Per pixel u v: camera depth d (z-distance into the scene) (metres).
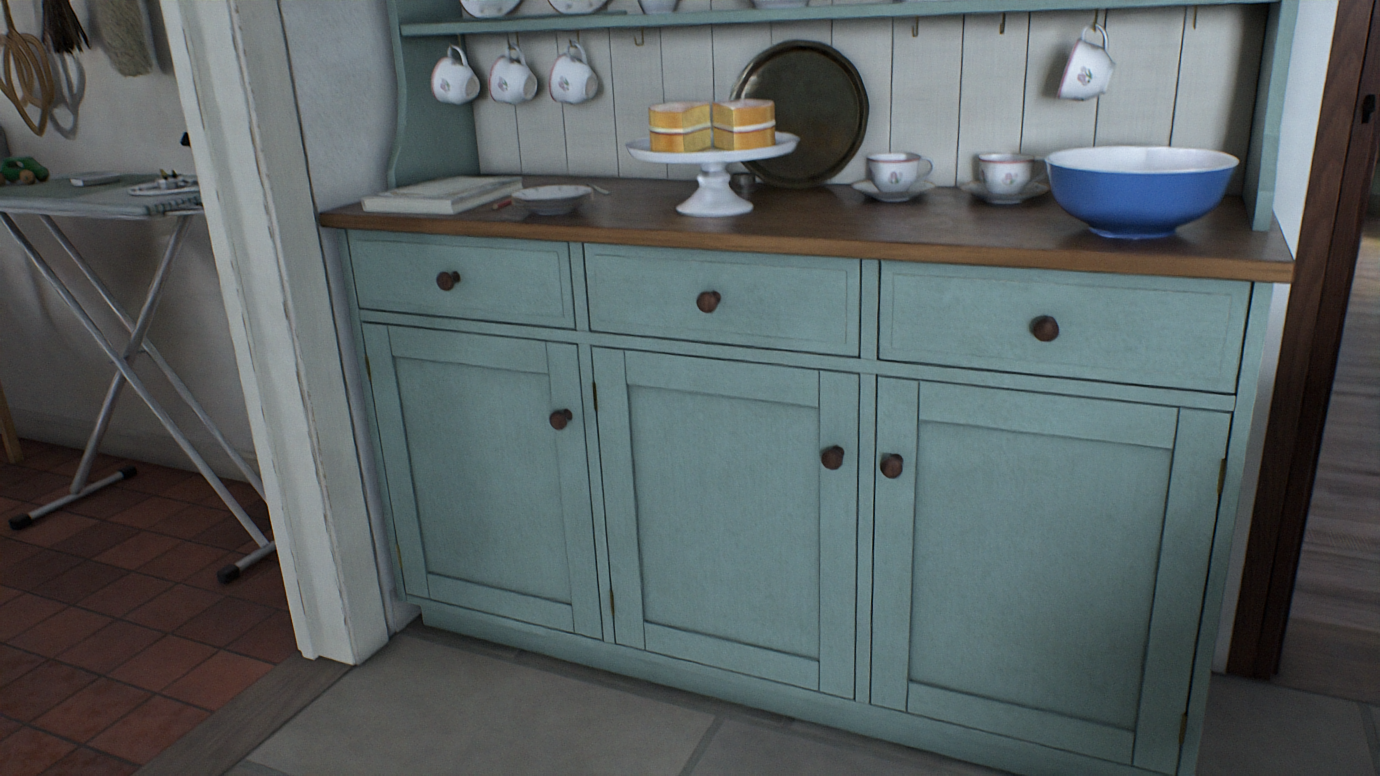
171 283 2.781
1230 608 1.873
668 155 1.546
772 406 1.616
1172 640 1.463
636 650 1.906
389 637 2.176
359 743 1.842
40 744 1.877
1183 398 1.345
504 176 2.158
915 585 1.618
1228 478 1.355
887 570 1.621
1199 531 1.395
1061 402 1.414
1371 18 1.494
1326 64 1.533
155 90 2.561
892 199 1.702
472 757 1.794
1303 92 1.557
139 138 2.642
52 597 2.369
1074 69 1.466
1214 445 1.348
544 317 1.733
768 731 1.824
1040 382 1.417
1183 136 1.623
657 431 1.725
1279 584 1.821
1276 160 1.369
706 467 1.708
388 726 1.883
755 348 1.586
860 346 1.518
